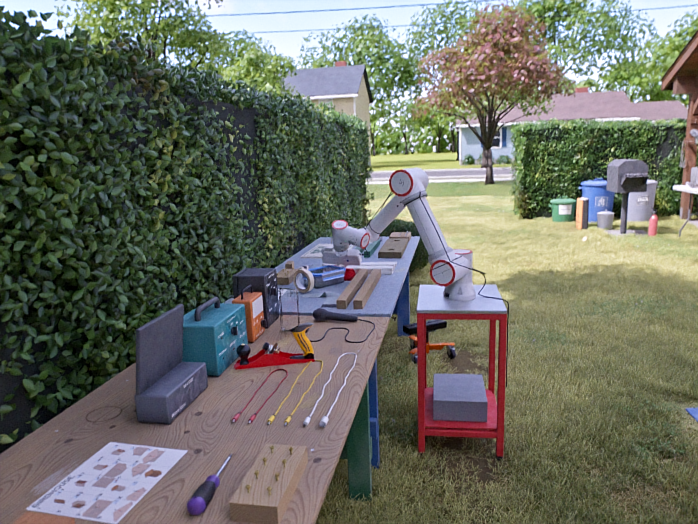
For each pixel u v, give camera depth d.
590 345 3.678
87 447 1.224
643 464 2.295
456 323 4.231
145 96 1.937
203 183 2.271
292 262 3.046
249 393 1.476
